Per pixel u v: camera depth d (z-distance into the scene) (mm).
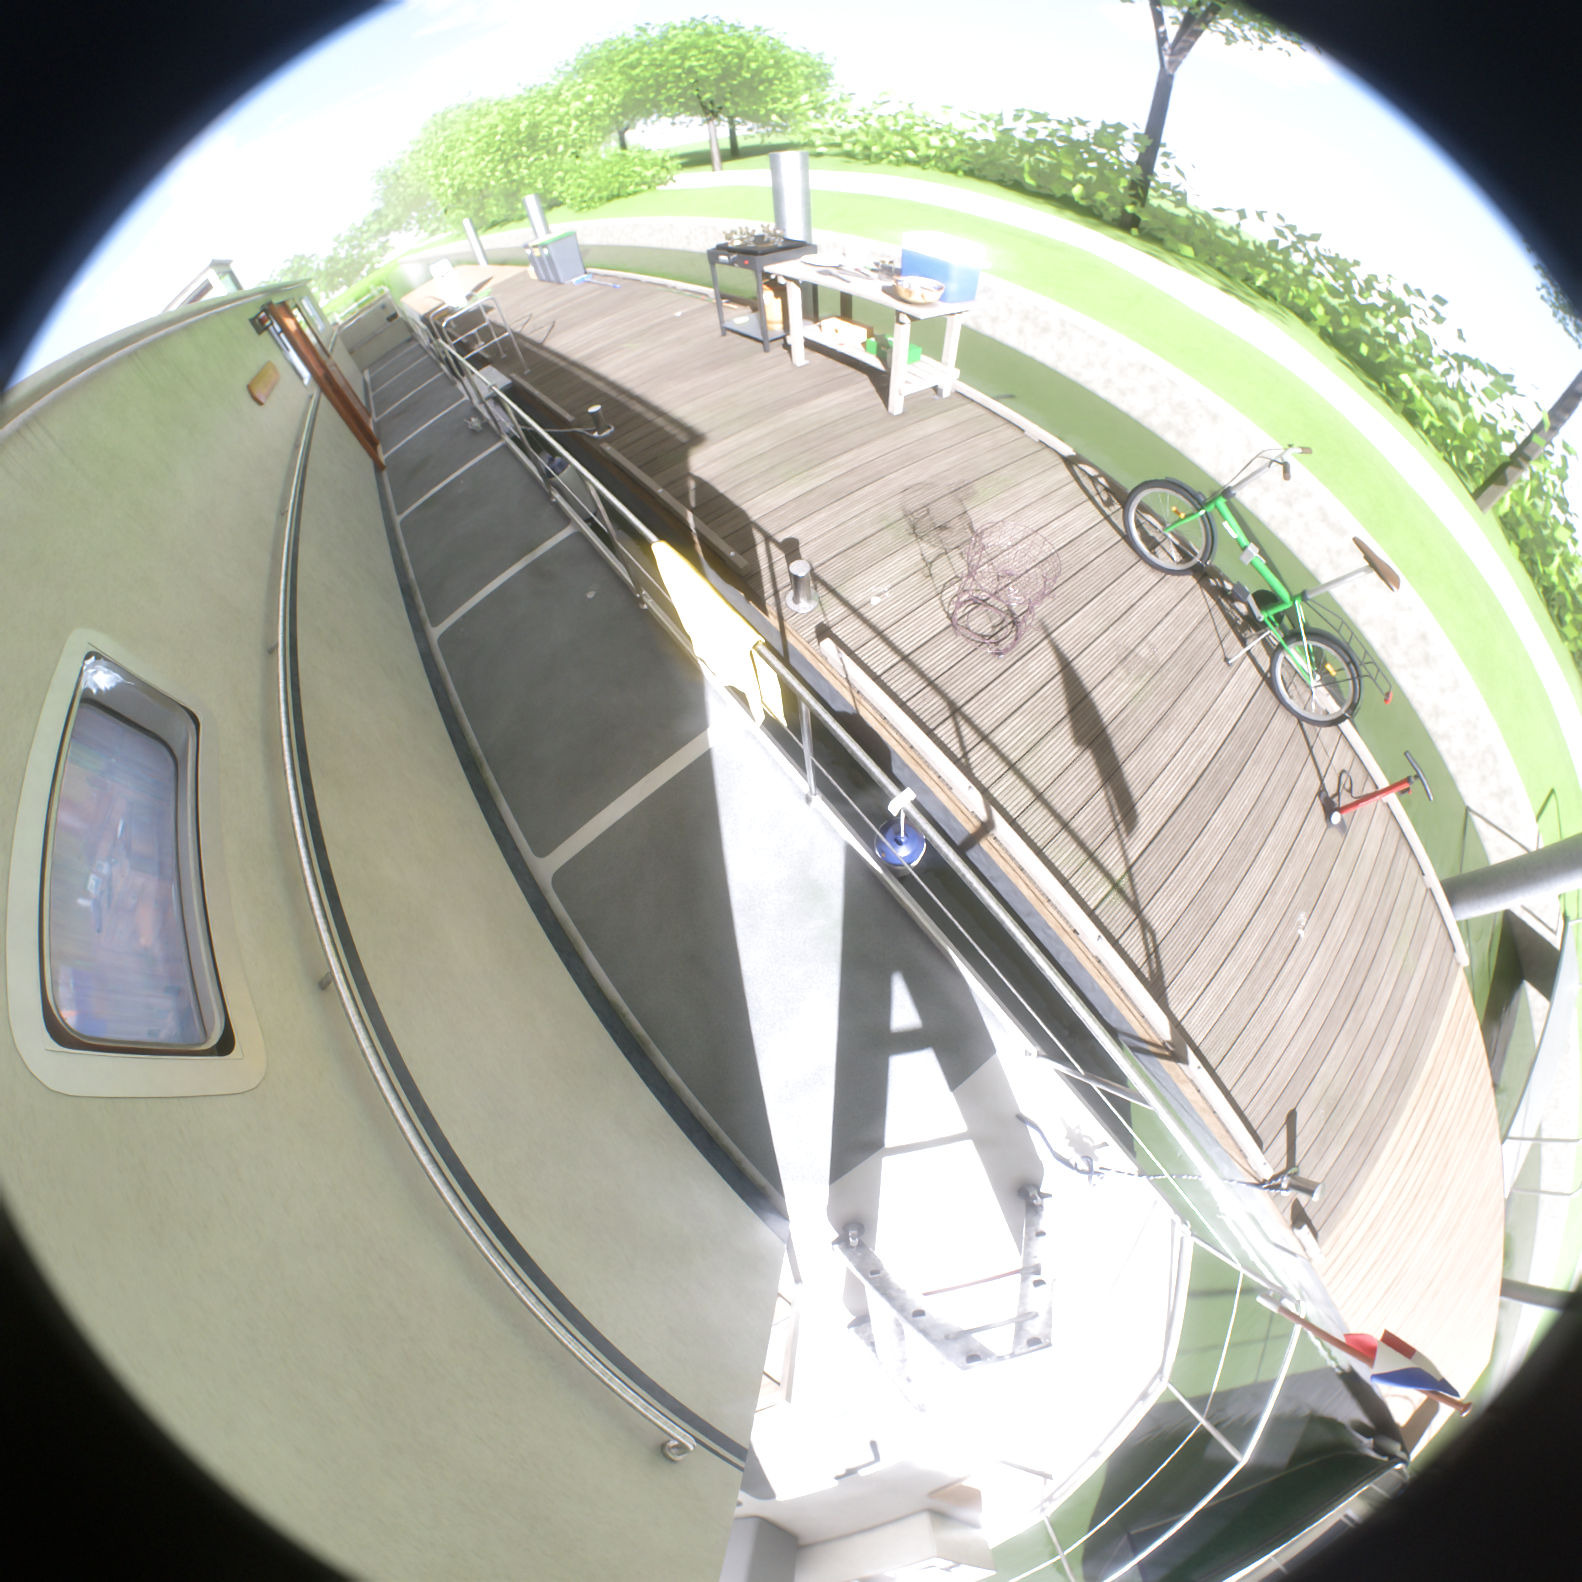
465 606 2143
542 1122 827
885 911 1650
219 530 608
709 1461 323
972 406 2483
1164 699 1848
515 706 1939
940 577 2045
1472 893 1211
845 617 1998
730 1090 1491
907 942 1617
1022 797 1746
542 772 1842
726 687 1915
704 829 1753
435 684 1888
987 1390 570
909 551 2094
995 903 912
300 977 498
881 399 2505
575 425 2545
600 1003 1508
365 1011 598
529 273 4385
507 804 1809
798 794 1778
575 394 2751
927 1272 1256
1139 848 1671
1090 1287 1167
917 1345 784
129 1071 136
